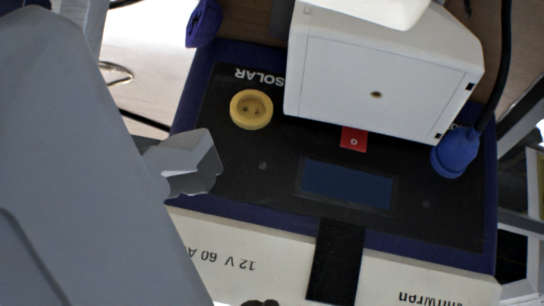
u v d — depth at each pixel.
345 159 0.414
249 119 0.424
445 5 0.338
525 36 0.332
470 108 0.438
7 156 0.074
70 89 0.087
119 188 0.098
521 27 0.324
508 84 0.400
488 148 0.424
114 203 0.096
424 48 0.270
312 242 0.389
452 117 0.321
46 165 0.081
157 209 0.109
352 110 0.352
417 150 0.419
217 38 0.457
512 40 0.344
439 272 0.379
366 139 0.418
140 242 0.102
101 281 0.091
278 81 0.438
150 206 0.106
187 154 0.138
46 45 0.081
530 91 0.398
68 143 0.086
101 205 0.093
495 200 0.410
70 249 0.085
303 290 0.378
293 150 0.416
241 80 0.438
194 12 0.425
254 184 0.406
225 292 0.380
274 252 0.385
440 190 0.407
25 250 0.079
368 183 0.406
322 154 0.416
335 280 0.376
